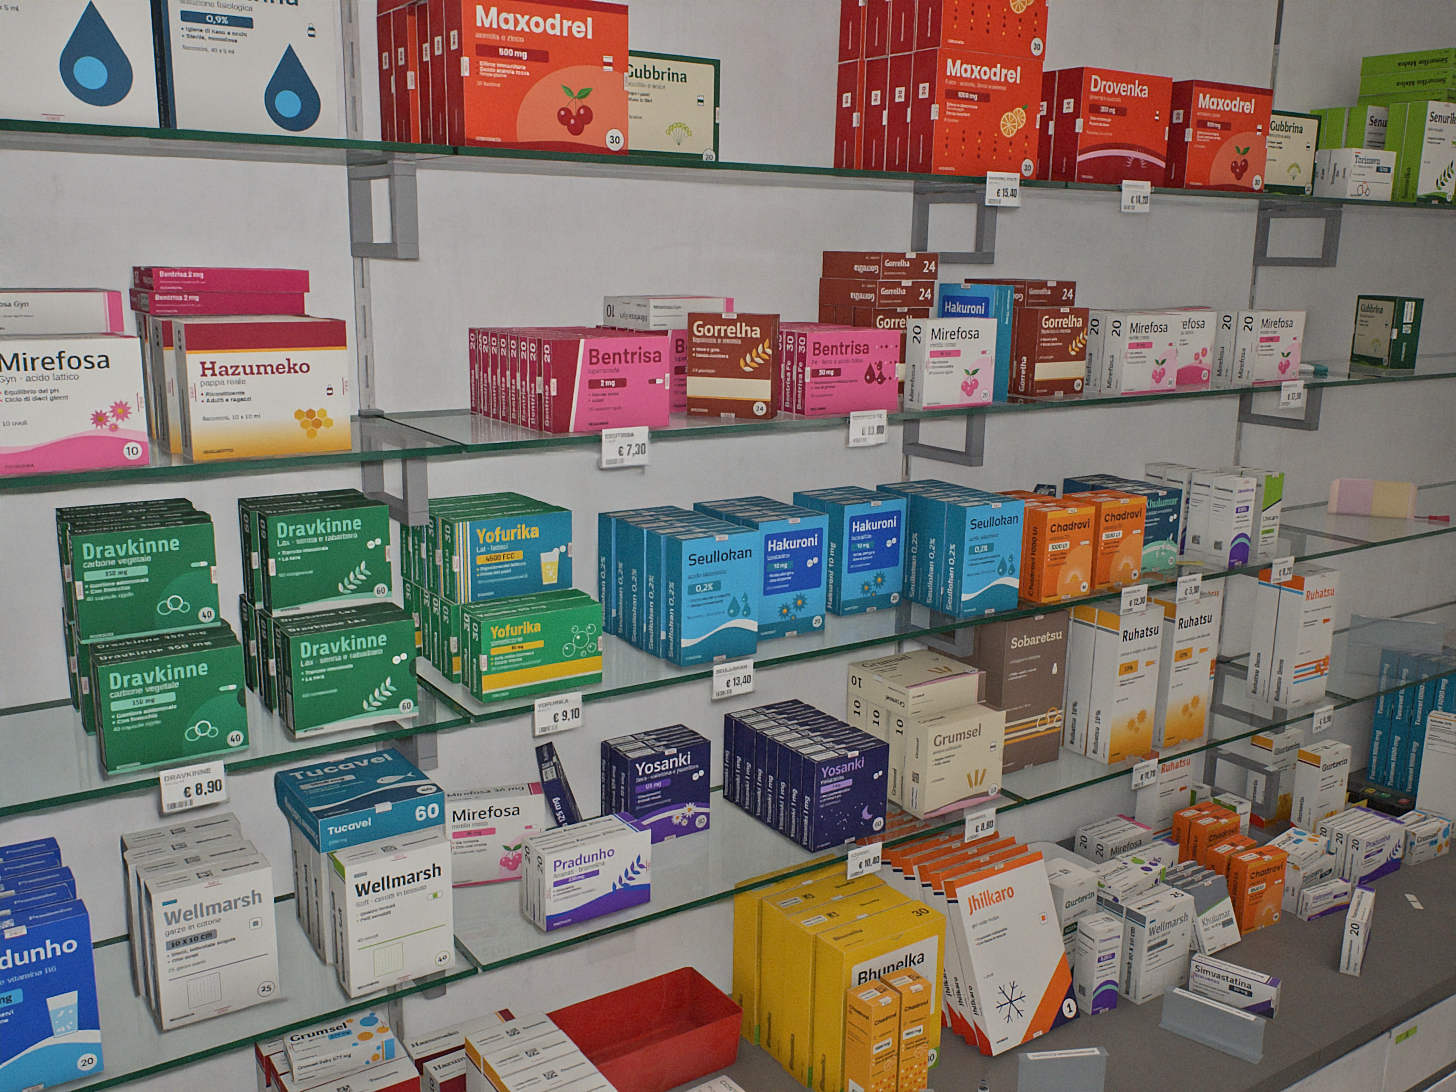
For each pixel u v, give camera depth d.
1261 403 2.083
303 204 1.213
